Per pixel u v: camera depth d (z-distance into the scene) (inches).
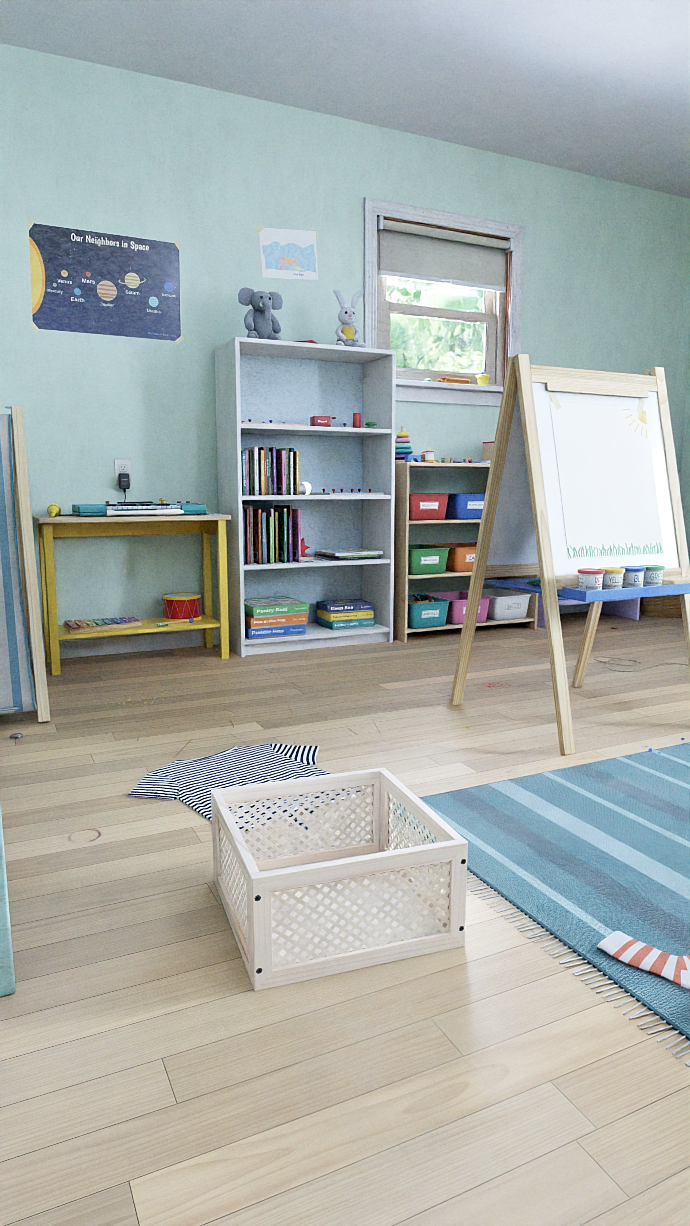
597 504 88.50
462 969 46.23
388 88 128.37
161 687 111.87
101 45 115.25
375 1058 38.94
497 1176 32.09
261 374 138.06
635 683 114.00
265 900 43.51
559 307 165.44
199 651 136.48
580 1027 41.13
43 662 96.34
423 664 126.44
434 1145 33.67
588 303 168.66
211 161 130.00
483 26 110.63
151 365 130.58
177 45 115.45
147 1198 31.05
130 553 133.55
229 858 51.56
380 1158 33.01
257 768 79.09
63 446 126.37
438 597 152.28
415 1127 34.64
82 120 120.59
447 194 150.07
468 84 126.97
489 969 46.22
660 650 137.12
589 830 64.61
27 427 123.60
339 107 134.93
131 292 127.48
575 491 87.27
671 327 180.19
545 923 50.77
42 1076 37.61
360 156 141.28
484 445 155.74
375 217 143.86
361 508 150.54
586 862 59.07
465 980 45.18
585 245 166.13
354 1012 42.41
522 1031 40.86
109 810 69.14
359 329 146.10
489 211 154.66
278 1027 41.21
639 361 177.36
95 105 121.07
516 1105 35.88
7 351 120.77
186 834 64.38
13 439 106.98
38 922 51.17
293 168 136.23
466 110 135.91
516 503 94.63
